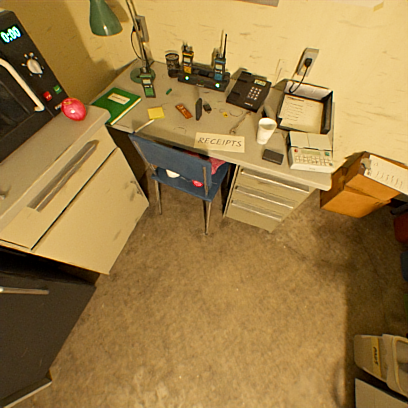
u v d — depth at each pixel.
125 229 1.260
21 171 0.593
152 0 0.996
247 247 1.404
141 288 1.251
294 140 0.839
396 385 0.828
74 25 1.068
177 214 1.520
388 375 0.874
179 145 0.887
